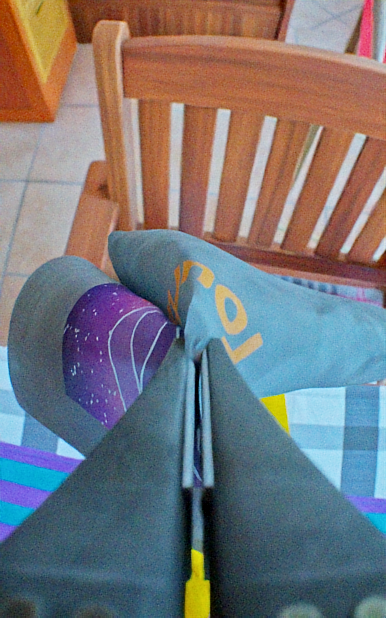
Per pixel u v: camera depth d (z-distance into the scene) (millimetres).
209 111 509
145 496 53
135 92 490
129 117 548
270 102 478
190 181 621
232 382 81
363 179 564
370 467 418
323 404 436
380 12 518
